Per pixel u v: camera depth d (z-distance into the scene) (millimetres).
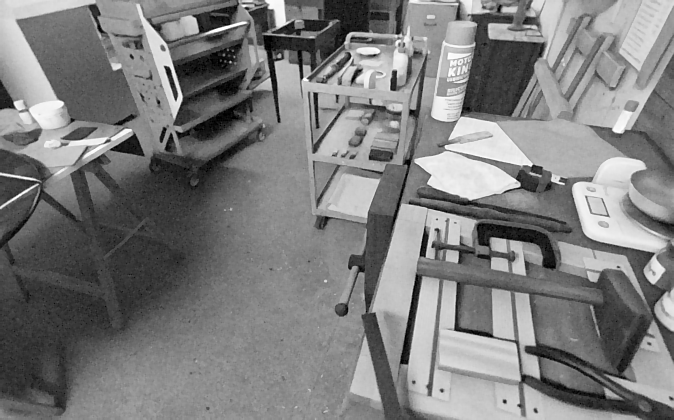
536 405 387
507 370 400
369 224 711
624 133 934
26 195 871
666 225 603
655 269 531
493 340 426
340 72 1605
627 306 393
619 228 610
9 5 2040
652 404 377
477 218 662
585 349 462
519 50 2251
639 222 609
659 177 650
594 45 1338
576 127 921
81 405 1230
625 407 376
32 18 2154
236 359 1357
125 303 1560
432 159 802
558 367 444
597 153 850
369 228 717
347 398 420
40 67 2264
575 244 613
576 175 777
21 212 819
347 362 1346
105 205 2107
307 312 1520
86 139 1183
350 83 1457
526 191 734
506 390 399
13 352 1384
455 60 890
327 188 2034
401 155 1504
